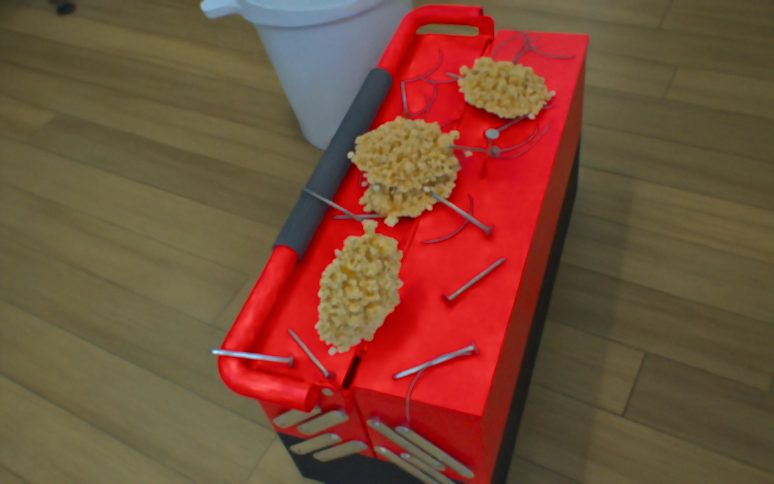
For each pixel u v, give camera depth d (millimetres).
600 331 797
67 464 792
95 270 982
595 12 1193
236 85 1217
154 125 1179
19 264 1013
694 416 718
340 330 518
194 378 841
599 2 1210
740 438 696
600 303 821
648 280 831
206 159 1101
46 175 1137
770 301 789
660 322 793
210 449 777
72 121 1223
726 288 808
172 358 865
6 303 967
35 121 1241
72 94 1278
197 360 857
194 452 778
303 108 1013
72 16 1468
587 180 949
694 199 899
